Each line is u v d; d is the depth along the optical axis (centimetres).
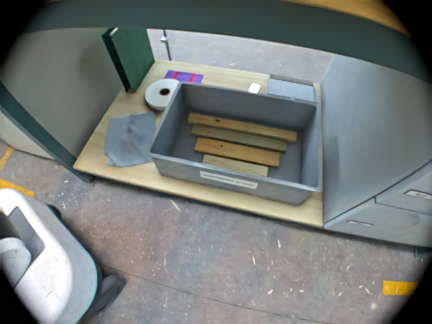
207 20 22.0
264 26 21.1
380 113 49.8
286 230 89.8
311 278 80.0
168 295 78.1
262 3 19.1
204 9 21.0
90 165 85.1
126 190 99.8
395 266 79.9
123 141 89.9
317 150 67.5
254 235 89.0
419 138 34.7
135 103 101.9
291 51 153.4
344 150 67.4
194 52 153.1
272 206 75.7
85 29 82.8
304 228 90.0
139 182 81.0
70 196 98.4
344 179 63.6
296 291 77.9
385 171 44.2
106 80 106.2
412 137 36.9
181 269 82.8
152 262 84.1
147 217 93.3
